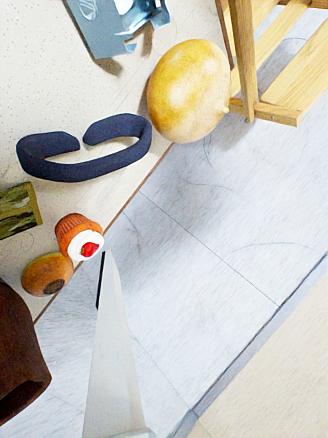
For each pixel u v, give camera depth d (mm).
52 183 349
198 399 708
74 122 319
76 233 368
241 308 721
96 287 952
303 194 730
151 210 945
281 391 631
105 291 89
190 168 919
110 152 388
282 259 709
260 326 689
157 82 306
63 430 438
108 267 101
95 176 277
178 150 964
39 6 230
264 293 706
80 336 667
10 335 292
